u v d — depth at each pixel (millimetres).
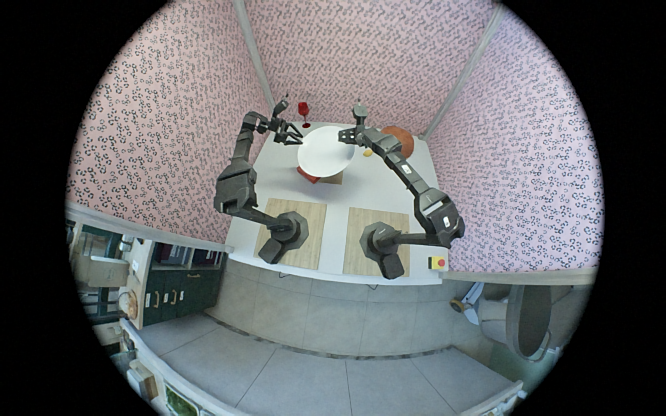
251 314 1139
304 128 970
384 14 288
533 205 224
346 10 294
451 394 372
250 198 262
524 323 515
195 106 332
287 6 269
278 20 329
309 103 844
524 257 235
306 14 315
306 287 1277
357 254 639
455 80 483
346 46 468
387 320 1151
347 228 684
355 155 869
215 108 429
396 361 882
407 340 1054
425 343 1022
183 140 334
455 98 560
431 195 259
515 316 425
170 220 334
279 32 390
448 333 1037
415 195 282
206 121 409
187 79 250
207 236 526
